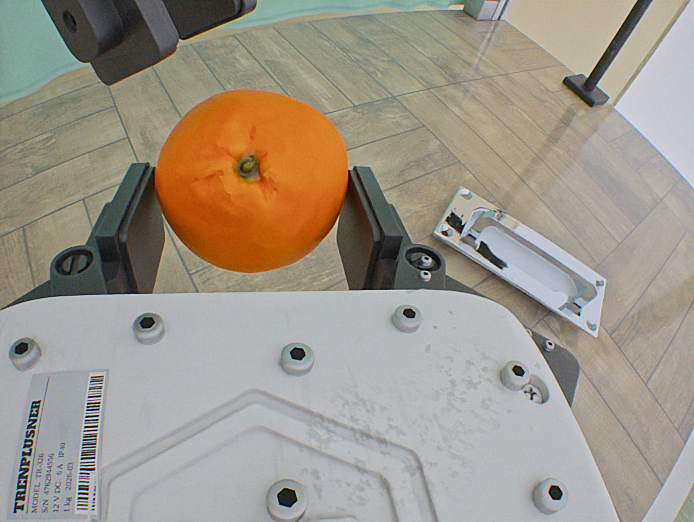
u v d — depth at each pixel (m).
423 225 0.303
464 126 0.383
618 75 1.821
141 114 0.314
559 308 0.269
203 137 0.093
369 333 0.058
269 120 0.097
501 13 0.574
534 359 0.060
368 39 0.445
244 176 0.094
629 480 0.223
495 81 0.452
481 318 0.065
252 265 0.112
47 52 0.300
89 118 0.302
